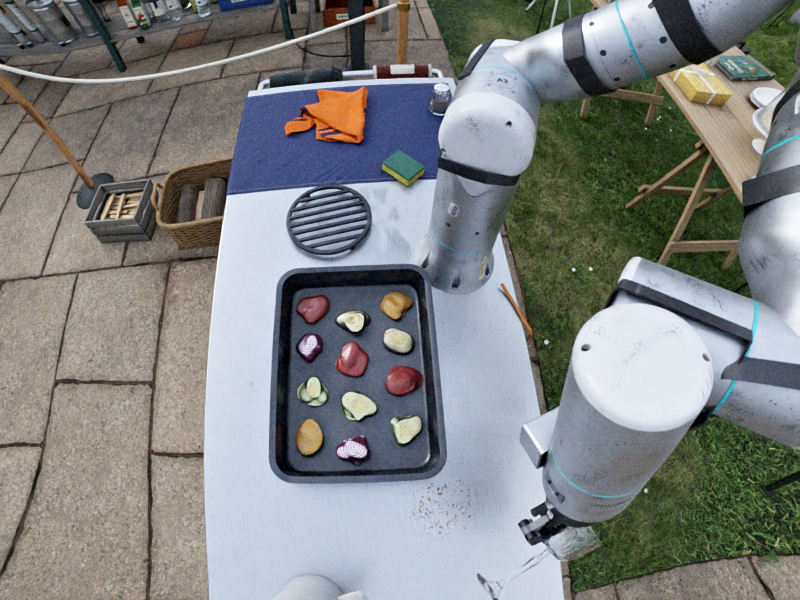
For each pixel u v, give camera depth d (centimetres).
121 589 118.8
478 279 79.1
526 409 69.9
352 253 84.1
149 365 161.5
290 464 65.0
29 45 241.7
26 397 151.0
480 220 62.0
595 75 40.8
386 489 63.8
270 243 85.1
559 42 41.6
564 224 196.4
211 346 74.7
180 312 173.2
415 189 91.9
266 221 87.7
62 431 145.2
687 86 137.4
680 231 161.1
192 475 141.7
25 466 137.2
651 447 20.8
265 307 78.5
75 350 163.0
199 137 224.7
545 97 49.4
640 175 215.4
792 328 22.0
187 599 118.9
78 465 139.1
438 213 66.4
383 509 62.3
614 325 24.3
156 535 129.2
